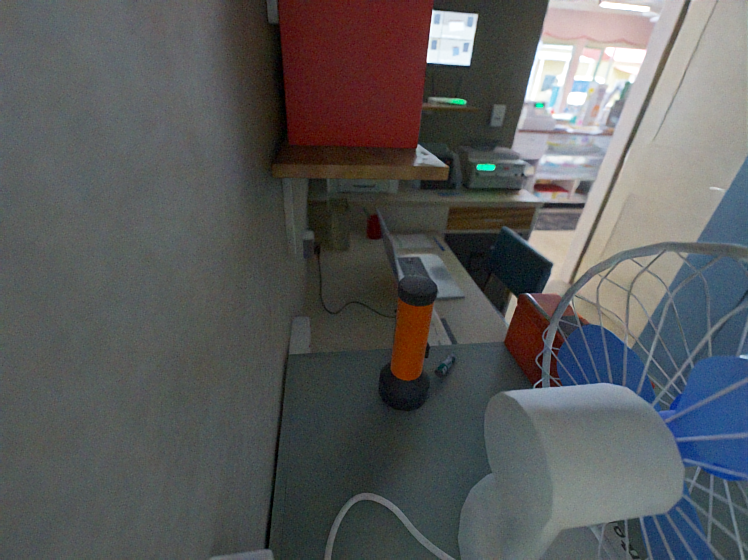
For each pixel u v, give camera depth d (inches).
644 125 82.85
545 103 156.10
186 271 6.52
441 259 58.53
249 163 12.58
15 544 2.82
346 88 20.56
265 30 17.37
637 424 7.86
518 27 71.84
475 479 15.77
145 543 4.80
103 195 4.10
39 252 3.15
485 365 22.13
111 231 4.23
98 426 3.89
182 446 6.12
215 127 8.59
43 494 3.11
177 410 5.96
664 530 9.35
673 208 76.96
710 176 69.67
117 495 4.20
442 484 15.50
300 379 20.33
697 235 72.54
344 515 14.21
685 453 8.55
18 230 2.93
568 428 7.66
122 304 4.42
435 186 72.87
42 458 3.11
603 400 8.39
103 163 4.11
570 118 316.11
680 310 67.28
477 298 48.67
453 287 49.86
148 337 5.05
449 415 18.70
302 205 46.51
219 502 8.08
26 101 3.05
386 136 22.33
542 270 52.37
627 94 171.77
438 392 20.03
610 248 93.96
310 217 65.29
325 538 13.47
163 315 5.54
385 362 21.89
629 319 89.24
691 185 73.24
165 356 5.57
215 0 8.87
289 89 20.17
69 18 3.60
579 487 7.14
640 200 84.76
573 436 7.53
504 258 61.66
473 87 76.71
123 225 4.49
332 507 14.44
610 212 93.43
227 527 8.64
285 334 22.46
